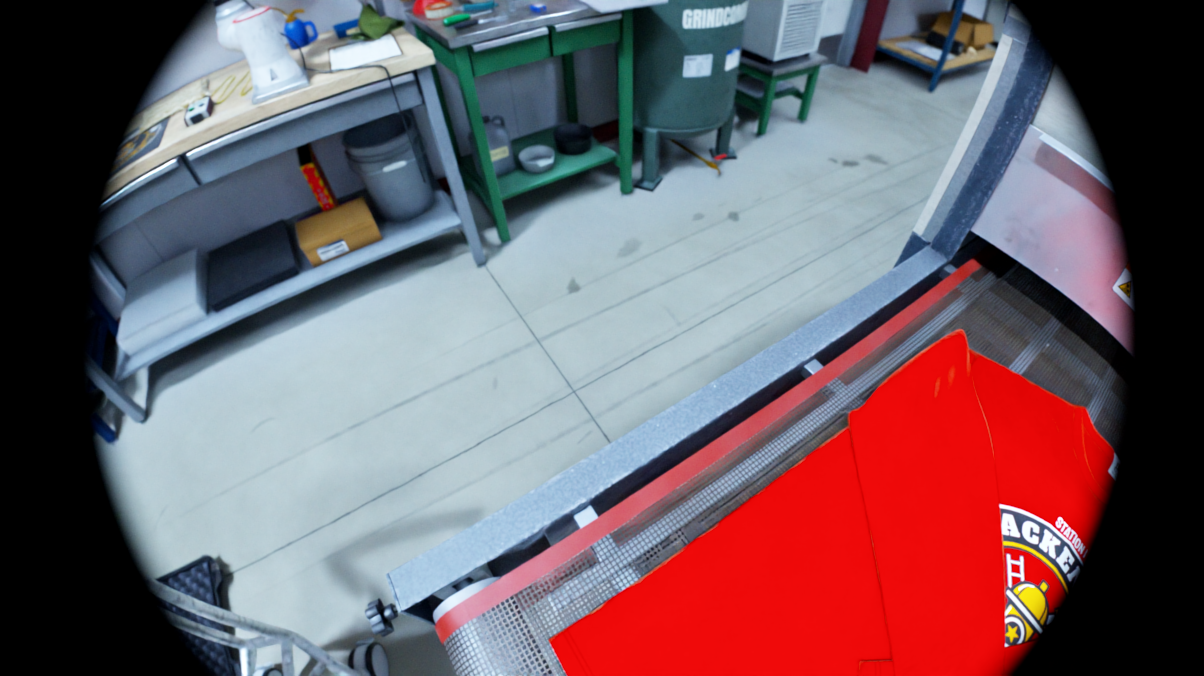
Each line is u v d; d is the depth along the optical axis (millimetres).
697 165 2504
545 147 2186
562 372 1635
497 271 1992
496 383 1613
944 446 540
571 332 1754
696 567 474
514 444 1459
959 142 672
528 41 1561
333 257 1773
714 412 590
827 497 515
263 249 1782
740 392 609
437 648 1089
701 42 1836
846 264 1956
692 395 608
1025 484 504
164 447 1460
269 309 1895
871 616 430
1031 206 610
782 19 2200
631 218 2208
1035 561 443
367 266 2048
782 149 2604
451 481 1384
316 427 1514
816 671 402
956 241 737
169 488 1358
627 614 447
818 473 535
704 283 1904
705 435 611
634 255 2032
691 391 1567
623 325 1769
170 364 1712
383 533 1282
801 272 1930
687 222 2174
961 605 422
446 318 1822
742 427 582
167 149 1065
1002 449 537
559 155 2228
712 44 1854
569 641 432
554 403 1553
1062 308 695
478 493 1358
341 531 1285
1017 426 556
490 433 1487
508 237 2077
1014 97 555
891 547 469
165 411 1561
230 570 1197
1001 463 525
